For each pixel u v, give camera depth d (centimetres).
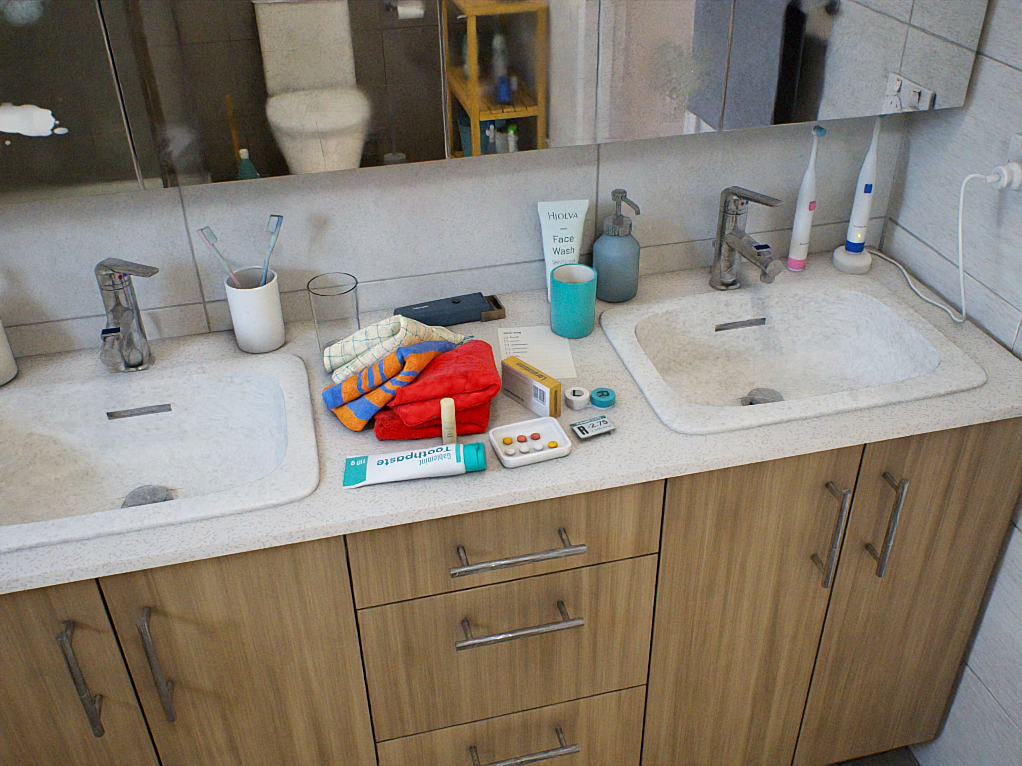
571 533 122.5
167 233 136.7
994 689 155.4
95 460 136.1
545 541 122.1
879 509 134.2
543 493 115.3
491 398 121.5
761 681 149.0
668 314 148.3
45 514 128.9
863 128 154.7
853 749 165.8
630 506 122.4
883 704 160.6
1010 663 150.6
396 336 127.6
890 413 126.0
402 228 144.8
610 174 148.3
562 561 124.7
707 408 126.1
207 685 121.3
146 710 121.1
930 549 141.7
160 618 113.7
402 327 127.7
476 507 114.0
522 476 116.4
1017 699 150.3
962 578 147.3
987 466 134.9
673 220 155.3
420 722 134.9
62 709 117.6
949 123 146.2
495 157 142.4
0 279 134.5
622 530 124.4
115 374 135.2
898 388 129.2
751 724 154.5
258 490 113.7
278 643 120.4
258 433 138.9
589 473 116.7
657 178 150.6
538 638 131.5
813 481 128.1
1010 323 139.7
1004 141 135.6
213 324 145.8
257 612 116.9
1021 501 142.9
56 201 130.7
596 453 119.9
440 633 126.4
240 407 137.9
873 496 132.5
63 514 129.3
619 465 117.9
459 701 134.5
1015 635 148.5
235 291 134.9
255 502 112.0
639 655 138.6
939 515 138.1
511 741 142.0
